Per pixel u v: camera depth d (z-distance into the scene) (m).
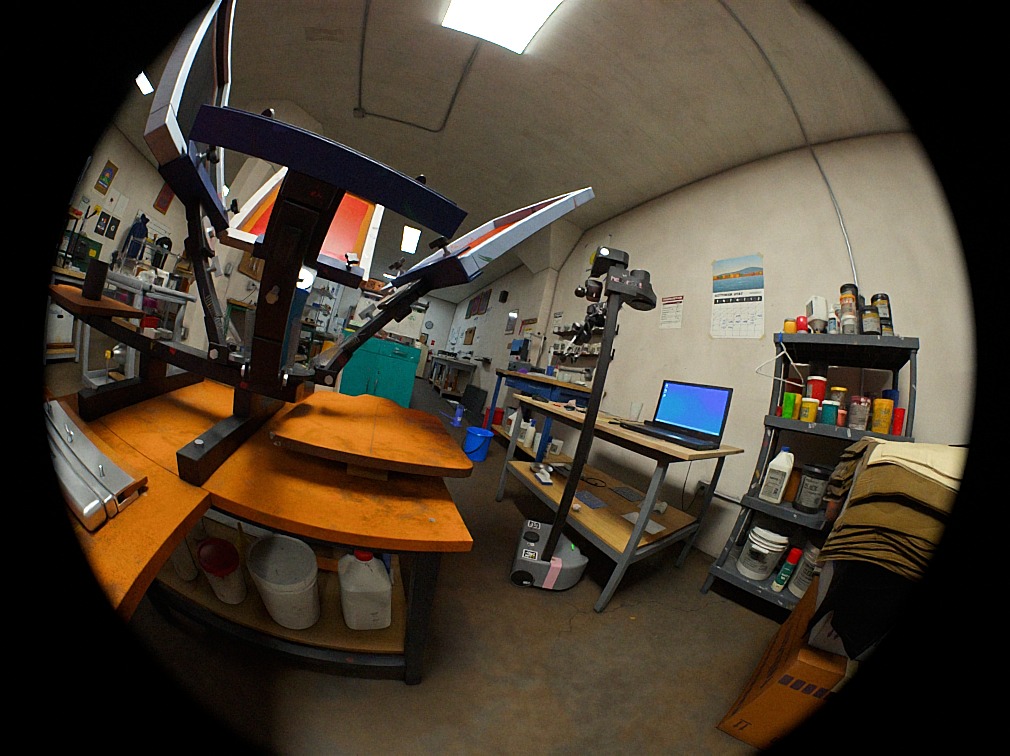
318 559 0.504
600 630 0.596
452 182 2.764
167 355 0.214
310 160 0.163
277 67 0.662
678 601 0.708
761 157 1.039
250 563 0.245
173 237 2.185
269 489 0.239
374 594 0.367
